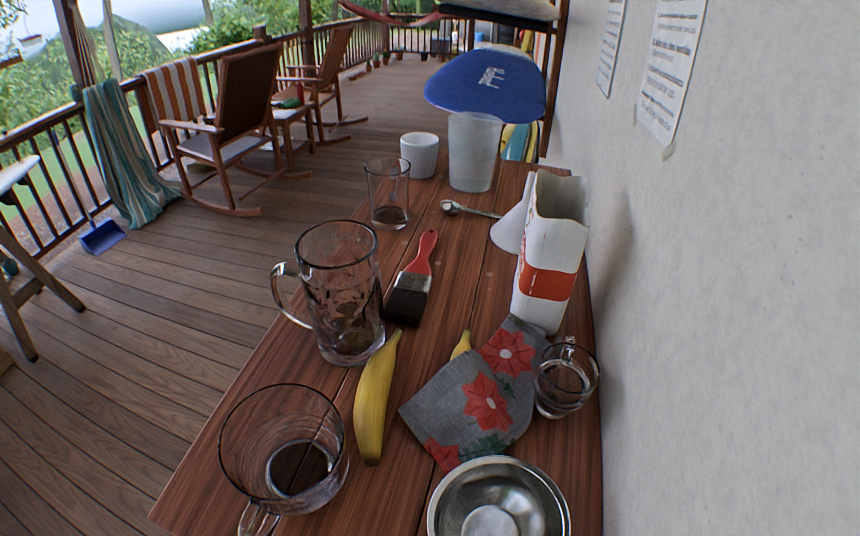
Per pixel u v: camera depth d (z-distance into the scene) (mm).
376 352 443
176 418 1268
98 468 1059
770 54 163
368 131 3640
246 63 1932
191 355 1510
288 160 2869
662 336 290
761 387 153
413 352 476
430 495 336
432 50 7338
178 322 1657
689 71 277
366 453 343
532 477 309
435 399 393
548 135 1607
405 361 465
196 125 2071
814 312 125
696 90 267
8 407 1167
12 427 1100
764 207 173
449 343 488
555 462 360
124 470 1074
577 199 484
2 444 1032
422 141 861
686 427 219
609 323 445
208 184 2796
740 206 199
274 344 478
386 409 412
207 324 1658
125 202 2289
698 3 251
